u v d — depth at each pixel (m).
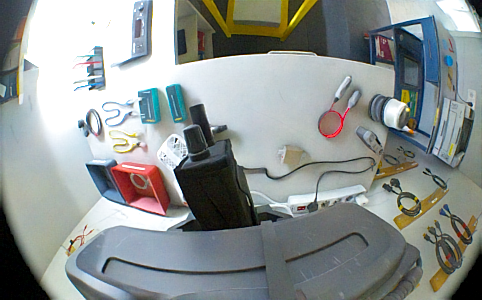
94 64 0.340
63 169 0.269
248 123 0.386
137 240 0.060
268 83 0.347
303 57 0.318
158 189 0.429
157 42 0.385
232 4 0.818
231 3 0.814
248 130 0.393
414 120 0.743
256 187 0.463
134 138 0.413
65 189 0.258
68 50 0.225
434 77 0.334
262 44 1.066
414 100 0.717
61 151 0.269
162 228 0.407
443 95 0.310
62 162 0.269
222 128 0.371
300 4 0.900
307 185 0.458
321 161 0.420
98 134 0.401
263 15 0.775
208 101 0.367
